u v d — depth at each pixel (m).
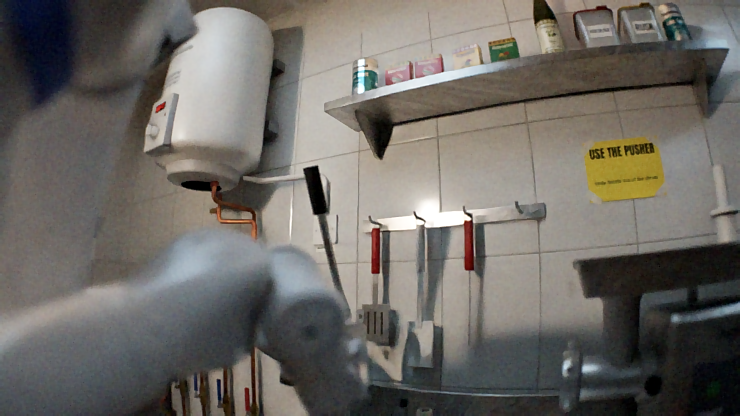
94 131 0.243
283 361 0.330
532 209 0.885
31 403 0.102
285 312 0.294
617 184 0.787
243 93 1.147
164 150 1.069
